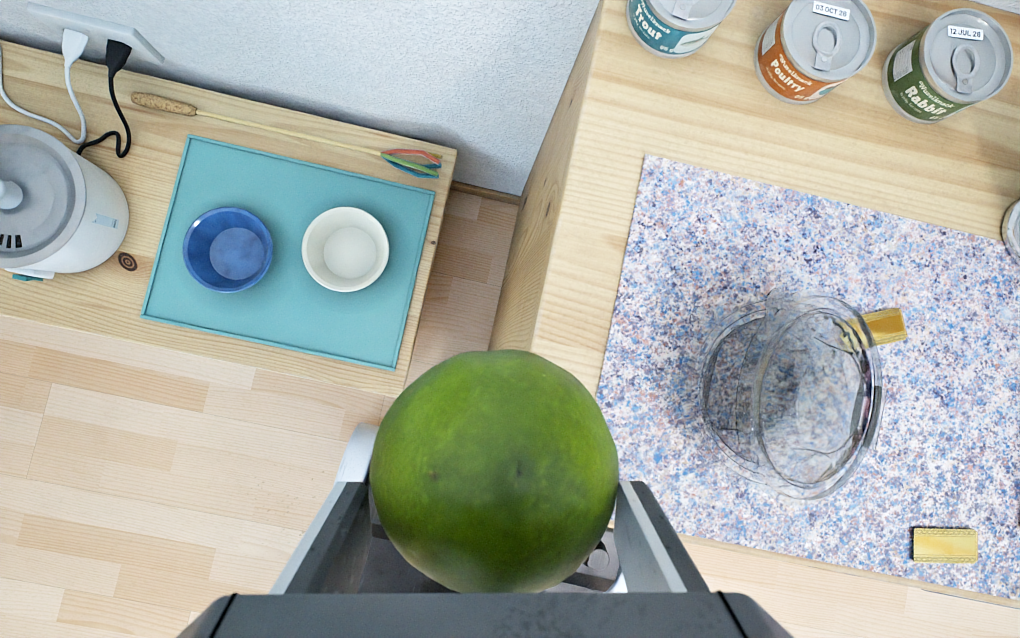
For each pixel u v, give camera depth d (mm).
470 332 1179
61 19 769
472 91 747
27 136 746
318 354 872
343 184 893
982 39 384
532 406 137
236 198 878
